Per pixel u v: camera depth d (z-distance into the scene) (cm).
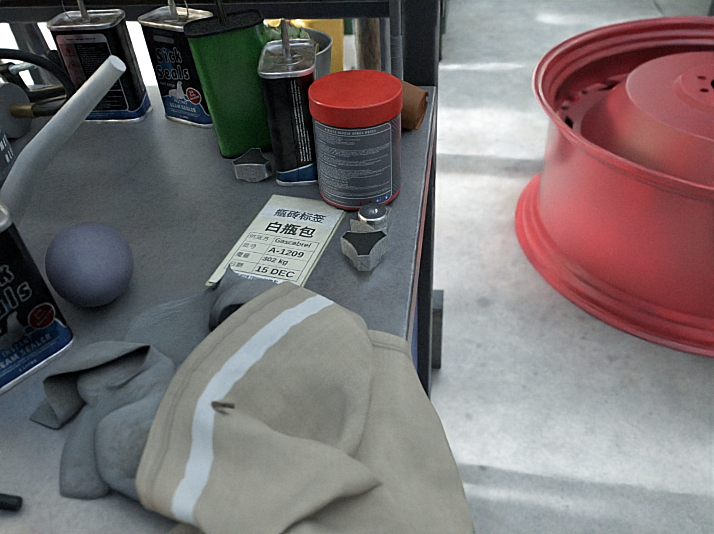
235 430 31.8
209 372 33.8
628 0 330.9
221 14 51.8
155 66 64.1
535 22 314.8
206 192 56.3
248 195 55.5
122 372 37.3
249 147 60.3
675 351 145.7
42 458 35.7
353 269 46.7
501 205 195.1
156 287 46.6
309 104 48.8
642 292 148.7
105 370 37.4
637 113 149.6
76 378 39.2
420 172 56.6
